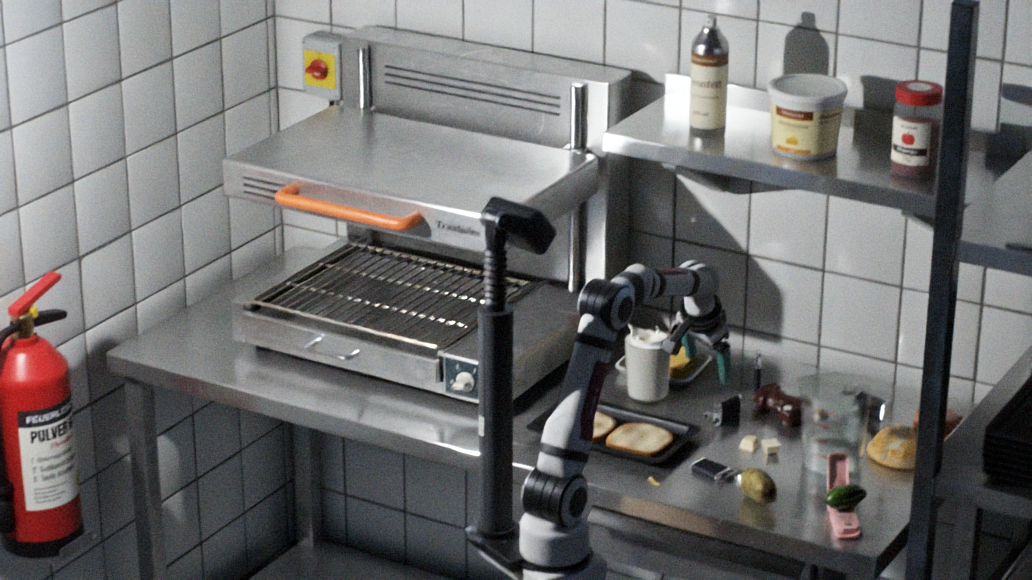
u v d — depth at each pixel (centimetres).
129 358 436.4
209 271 470.2
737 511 383.3
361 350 422.4
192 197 459.9
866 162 397.7
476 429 410.3
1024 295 409.9
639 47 431.5
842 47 410.8
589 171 423.6
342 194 412.5
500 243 344.3
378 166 420.2
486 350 349.9
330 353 421.9
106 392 448.4
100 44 425.0
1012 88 397.3
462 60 437.5
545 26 440.1
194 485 481.0
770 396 415.5
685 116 418.9
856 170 394.1
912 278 419.9
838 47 411.2
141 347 440.9
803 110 394.1
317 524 507.2
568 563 354.8
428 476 493.9
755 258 435.0
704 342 387.5
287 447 509.2
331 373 431.0
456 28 450.3
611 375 430.8
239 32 462.0
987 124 401.9
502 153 426.7
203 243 466.4
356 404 419.2
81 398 442.0
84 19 419.5
